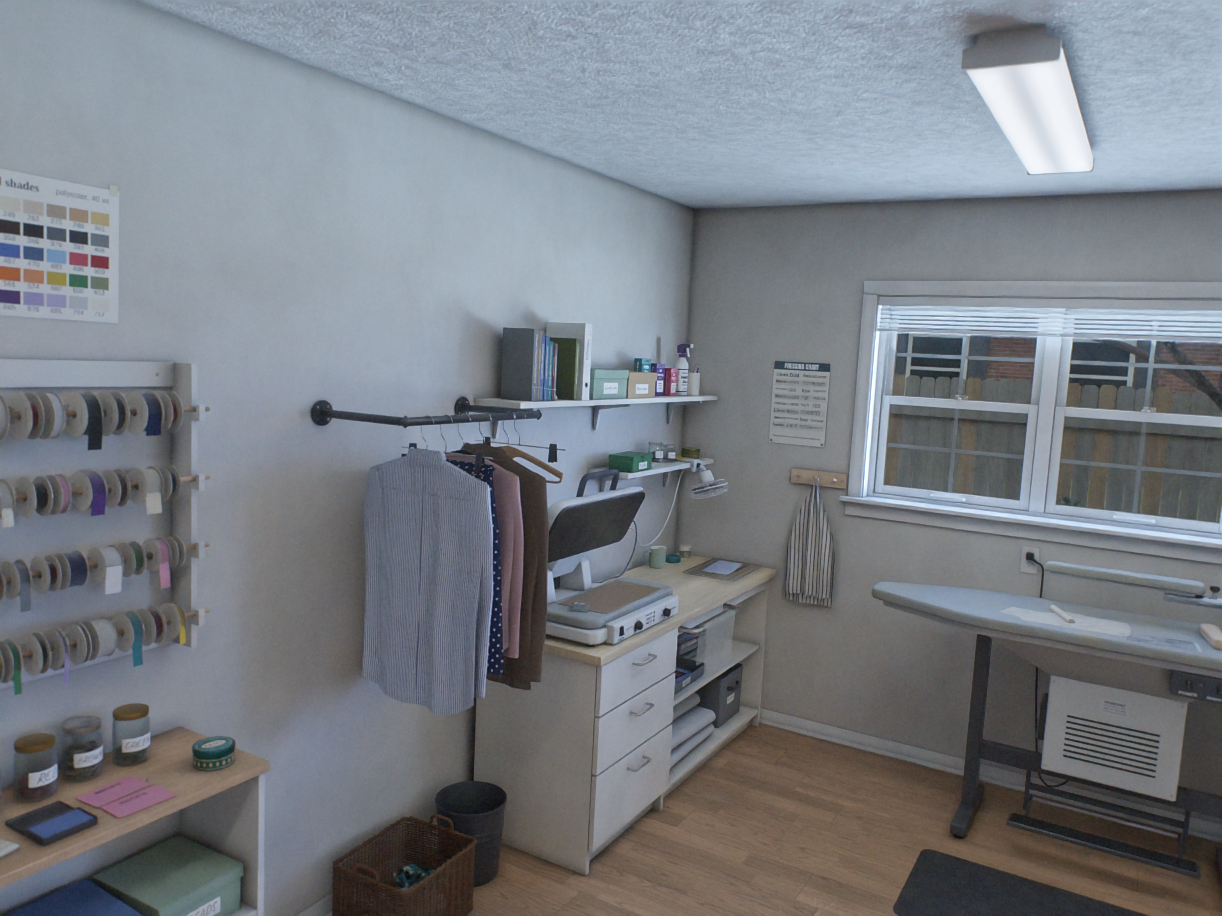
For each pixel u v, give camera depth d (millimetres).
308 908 2824
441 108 2909
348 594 2847
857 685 4383
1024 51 1984
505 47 2287
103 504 2017
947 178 3582
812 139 3068
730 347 4597
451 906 2973
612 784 3256
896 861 3396
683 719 4093
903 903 3123
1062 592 3903
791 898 3128
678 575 4287
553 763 3238
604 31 2137
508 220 3351
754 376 4543
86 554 2124
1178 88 2341
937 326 4107
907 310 4154
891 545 4257
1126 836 3668
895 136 2972
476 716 3404
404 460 2639
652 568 4401
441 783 3334
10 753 2021
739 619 4590
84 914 1996
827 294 4330
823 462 4394
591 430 3991
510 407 3205
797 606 4509
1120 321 3748
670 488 4713
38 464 2013
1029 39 1978
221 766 2151
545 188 3528
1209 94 2377
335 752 2865
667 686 3572
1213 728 3658
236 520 2468
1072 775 3427
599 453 4068
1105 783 3372
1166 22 1914
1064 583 3897
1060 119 2416
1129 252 3695
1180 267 3610
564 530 3295
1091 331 3796
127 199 2126
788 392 4454
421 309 3004
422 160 2941
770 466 4532
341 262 2694
